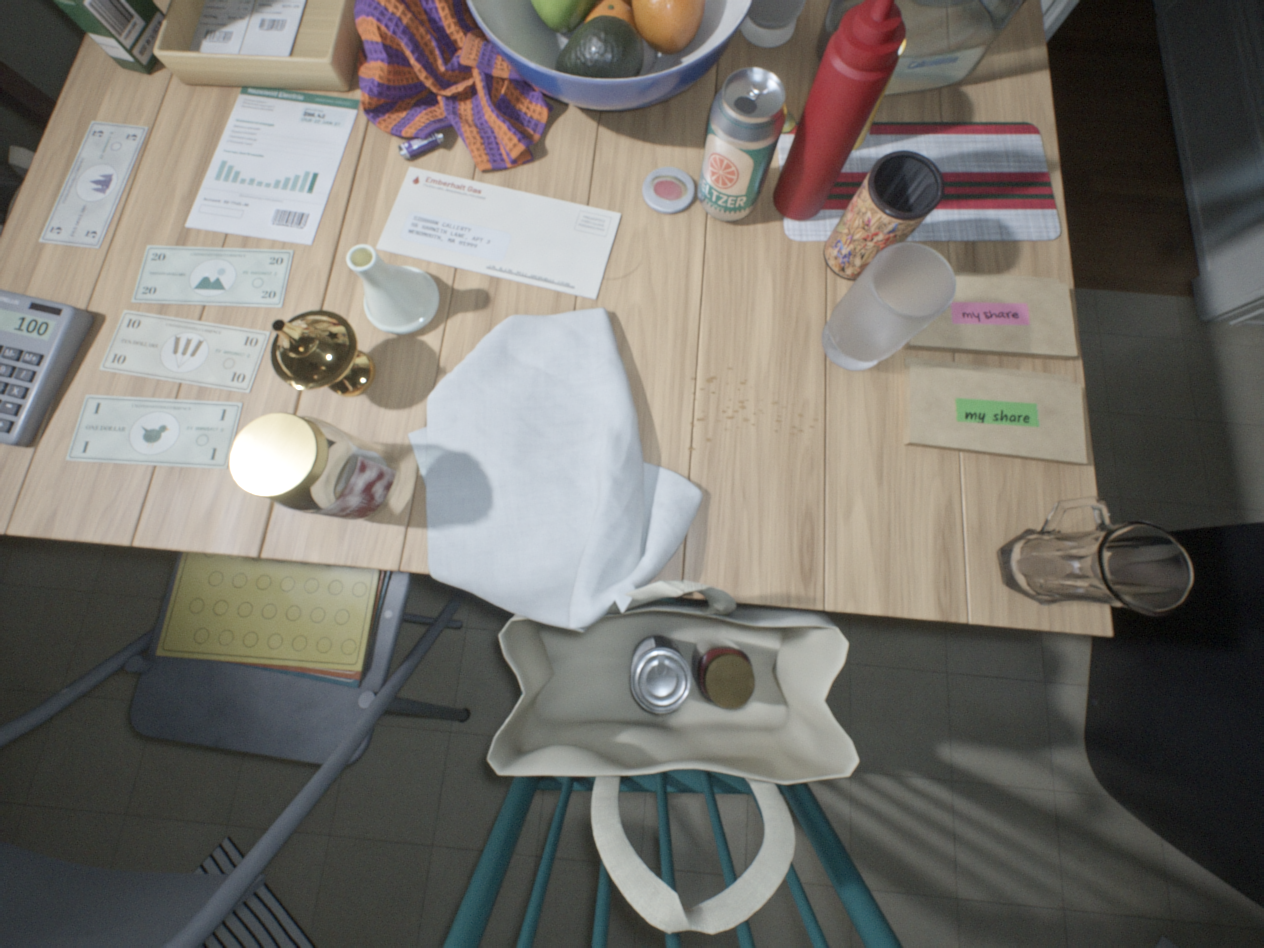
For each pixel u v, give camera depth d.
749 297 0.491
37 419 0.456
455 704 1.100
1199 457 1.231
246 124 0.533
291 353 0.396
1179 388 1.270
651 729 0.618
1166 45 1.491
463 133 0.515
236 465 0.337
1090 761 1.072
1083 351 1.291
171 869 1.029
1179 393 1.267
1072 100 1.465
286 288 0.491
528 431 0.446
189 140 0.529
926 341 0.470
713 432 0.461
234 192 0.514
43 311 0.464
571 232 0.504
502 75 0.502
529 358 0.464
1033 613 0.427
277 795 1.060
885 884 1.029
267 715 0.677
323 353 0.403
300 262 0.498
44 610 1.140
